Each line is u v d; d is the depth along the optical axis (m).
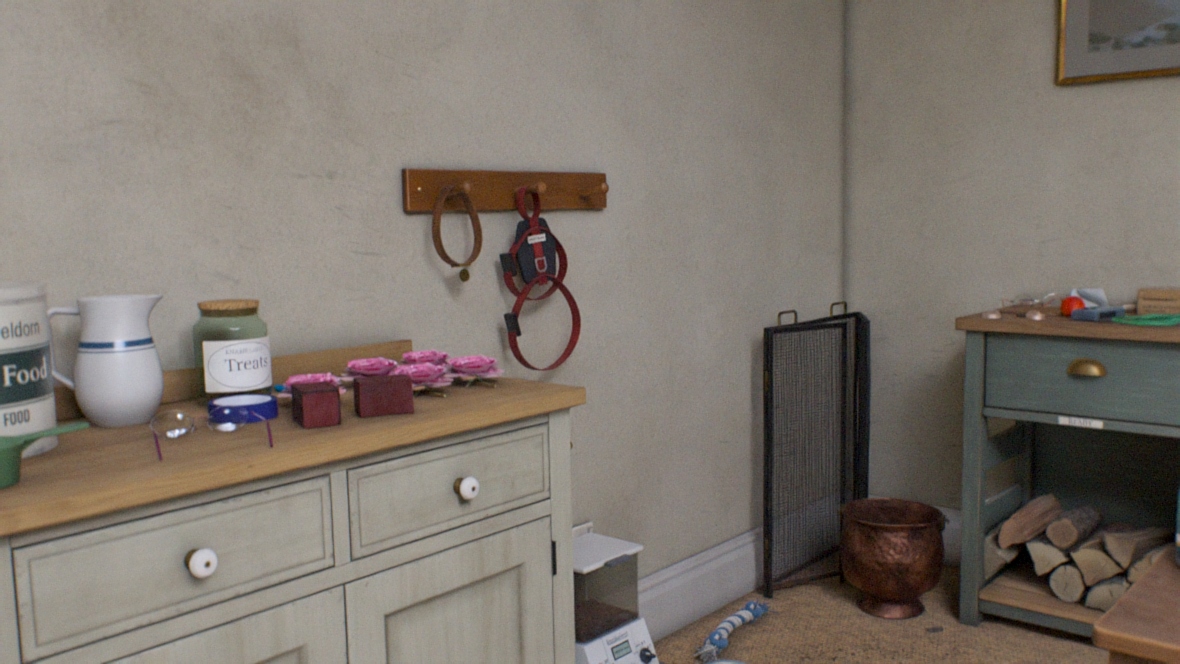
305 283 1.843
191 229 1.677
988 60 2.981
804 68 3.082
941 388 3.169
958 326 2.646
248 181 1.747
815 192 3.176
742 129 2.855
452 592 1.554
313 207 1.845
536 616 1.683
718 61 2.750
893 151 3.192
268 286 1.788
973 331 2.640
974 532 2.692
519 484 1.635
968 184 3.053
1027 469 2.961
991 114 2.990
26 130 1.482
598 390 2.464
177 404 1.622
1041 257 2.941
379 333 1.971
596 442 2.470
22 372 1.266
